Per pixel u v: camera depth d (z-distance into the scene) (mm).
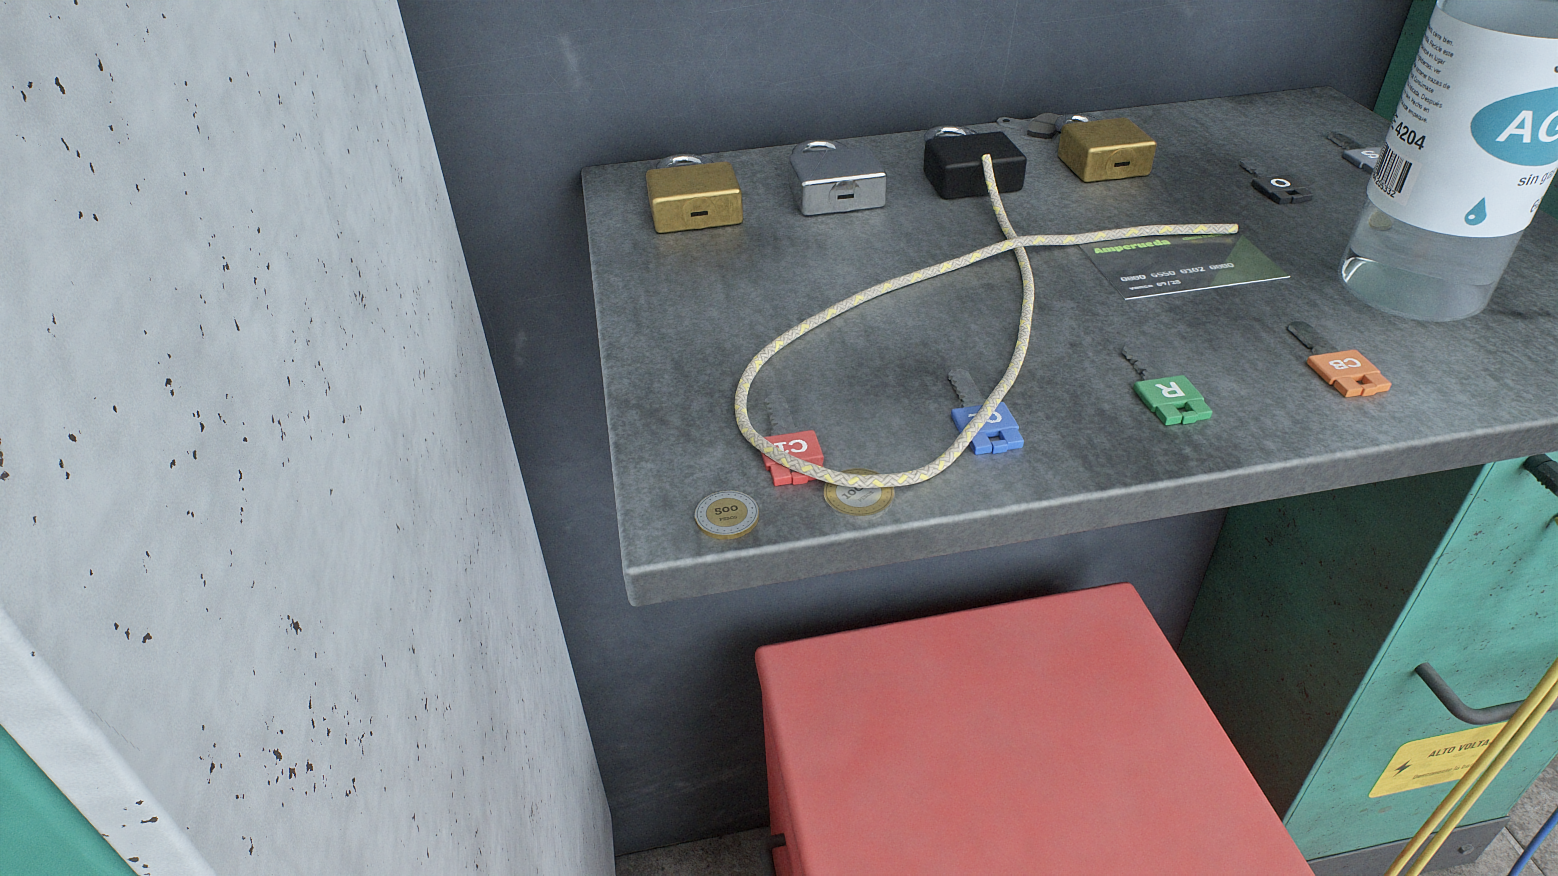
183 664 195
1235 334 449
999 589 944
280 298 280
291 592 256
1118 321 459
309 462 284
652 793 1045
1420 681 803
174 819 183
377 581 333
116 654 172
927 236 525
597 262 514
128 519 182
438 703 390
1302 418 402
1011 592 950
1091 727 774
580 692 918
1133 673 812
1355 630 785
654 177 540
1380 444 389
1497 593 741
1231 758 750
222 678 210
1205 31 628
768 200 562
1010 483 377
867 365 438
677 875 1087
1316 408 407
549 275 645
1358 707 811
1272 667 902
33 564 153
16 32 170
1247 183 562
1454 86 395
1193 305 468
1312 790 892
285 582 253
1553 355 430
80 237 180
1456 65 392
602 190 577
